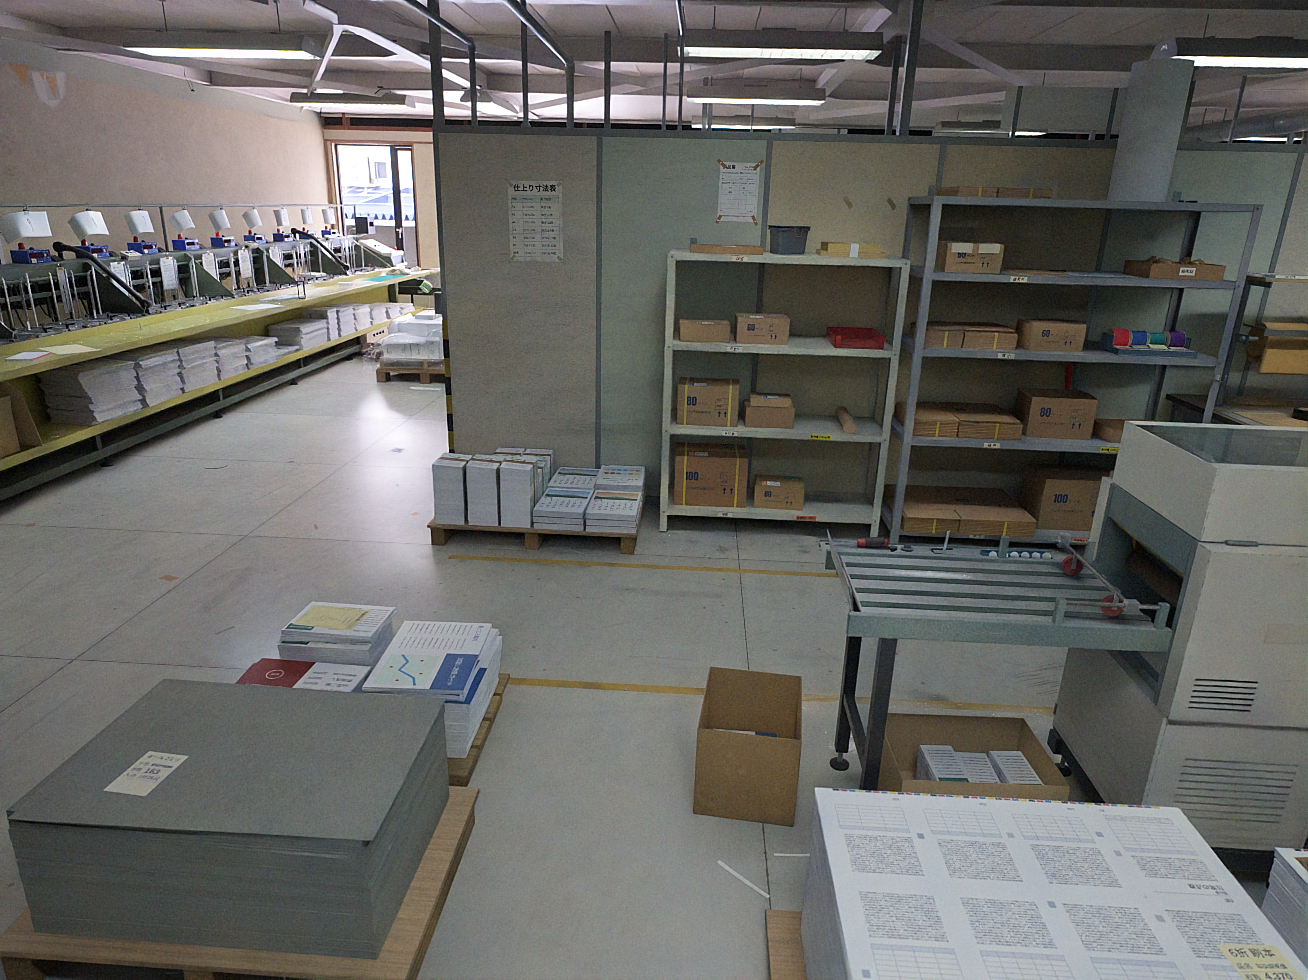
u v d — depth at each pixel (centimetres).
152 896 188.6
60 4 639.1
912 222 455.0
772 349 437.9
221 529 461.2
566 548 448.3
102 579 398.4
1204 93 814.6
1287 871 183.2
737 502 473.4
